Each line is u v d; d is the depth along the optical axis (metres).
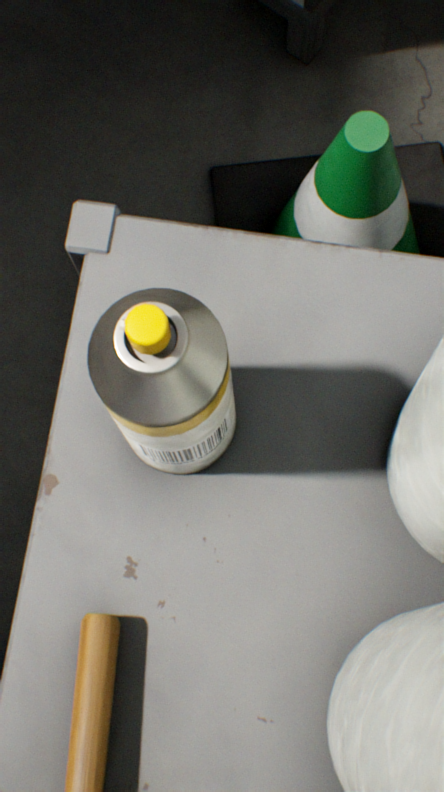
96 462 0.650
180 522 0.640
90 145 1.721
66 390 0.661
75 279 1.670
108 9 1.776
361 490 0.641
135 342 0.461
